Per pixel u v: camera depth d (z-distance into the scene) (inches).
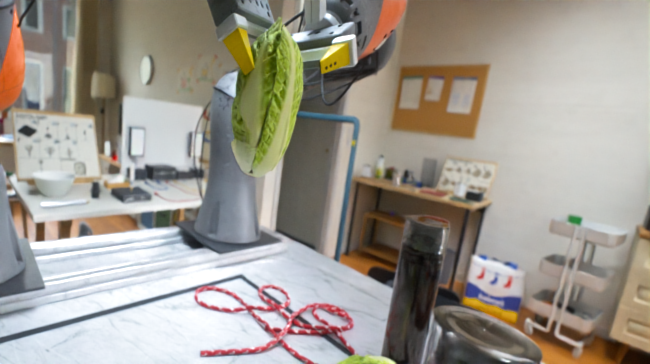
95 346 24.86
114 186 72.42
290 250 48.67
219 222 42.40
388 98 155.67
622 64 103.75
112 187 72.17
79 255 37.86
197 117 96.39
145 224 148.77
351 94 134.71
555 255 109.73
